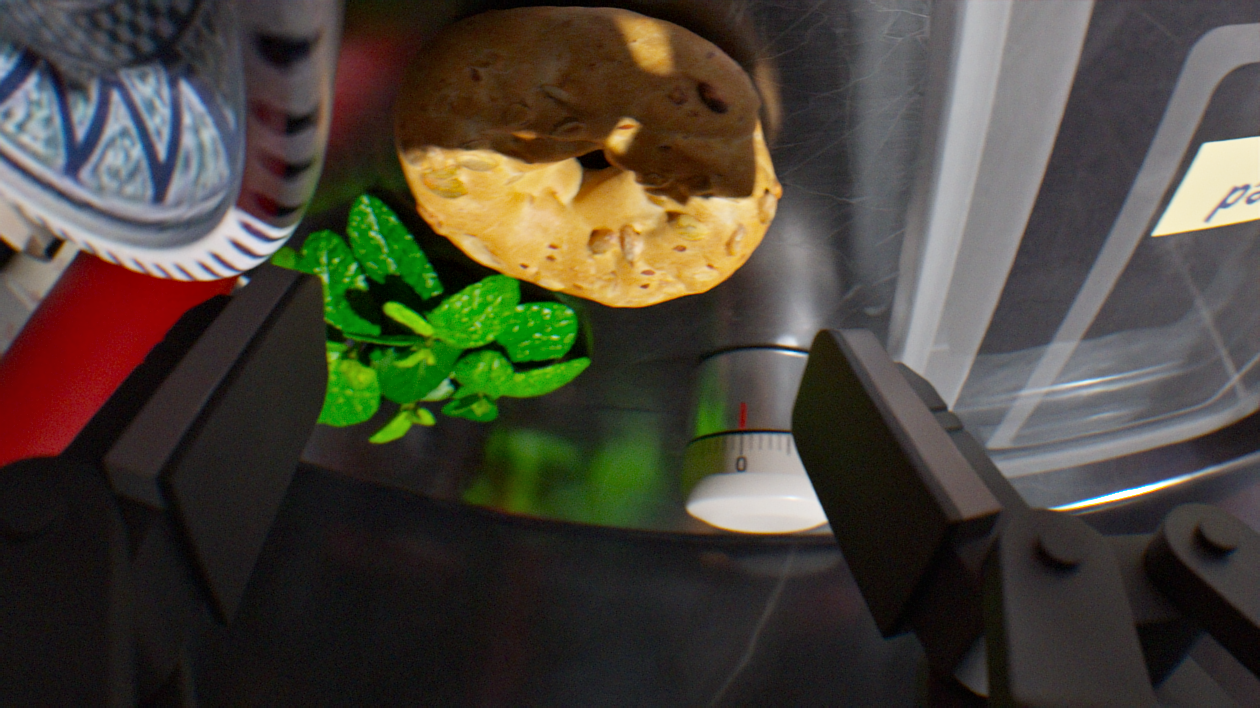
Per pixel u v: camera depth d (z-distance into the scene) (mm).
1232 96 127
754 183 130
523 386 200
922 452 55
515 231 134
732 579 200
